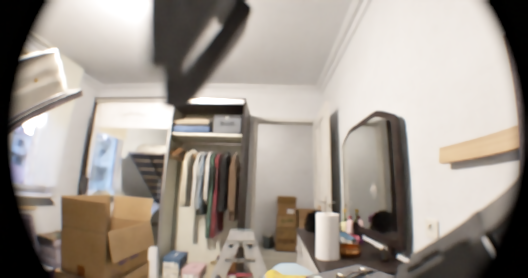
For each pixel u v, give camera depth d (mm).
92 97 3213
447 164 835
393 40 1272
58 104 1020
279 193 4522
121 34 2113
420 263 122
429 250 130
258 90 3302
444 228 822
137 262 1157
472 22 678
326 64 2607
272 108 3260
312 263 1231
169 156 2804
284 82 3137
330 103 2781
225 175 2552
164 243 2653
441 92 877
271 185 4559
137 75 3011
